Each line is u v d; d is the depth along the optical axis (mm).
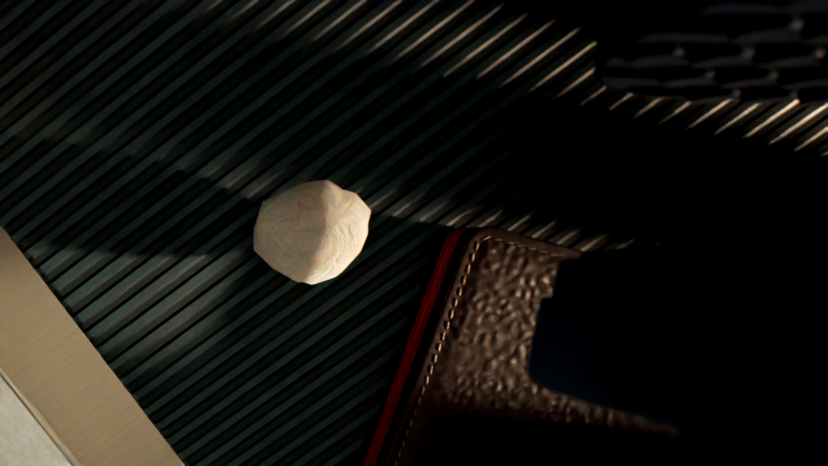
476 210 147
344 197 125
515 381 143
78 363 157
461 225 147
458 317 140
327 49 140
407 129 143
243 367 153
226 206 146
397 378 150
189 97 142
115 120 143
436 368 143
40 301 154
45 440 1051
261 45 140
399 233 148
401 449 146
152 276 149
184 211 147
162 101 142
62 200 146
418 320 148
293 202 127
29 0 139
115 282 150
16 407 1040
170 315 151
